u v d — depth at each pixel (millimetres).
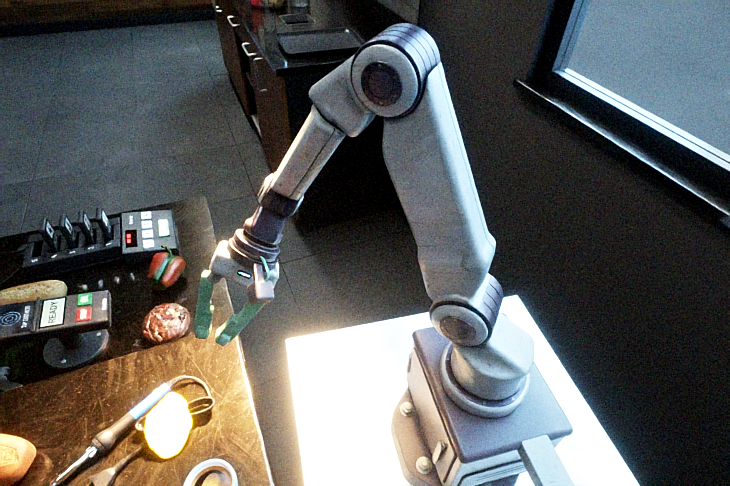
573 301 1345
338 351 883
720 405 988
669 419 1125
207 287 574
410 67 347
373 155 2153
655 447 1190
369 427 772
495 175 1554
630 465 1293
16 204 2400
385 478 711
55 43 4151
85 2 4299
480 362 536
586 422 793
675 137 989
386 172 2262
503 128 1450
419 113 376
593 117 1143
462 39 1537
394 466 725
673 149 988
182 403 653
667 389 1109
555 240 1353
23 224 2283
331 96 408
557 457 540
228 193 2542
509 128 1422
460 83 1613
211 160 2789
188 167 2722
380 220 2415
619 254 1143
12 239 1139
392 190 2366
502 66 1380
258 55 2045
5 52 3946
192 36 4431
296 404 798
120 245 1070
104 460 623
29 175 2599
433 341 657
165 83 3600
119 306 993
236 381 720
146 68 3805
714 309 947
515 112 1377
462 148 416
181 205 1267
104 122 3092
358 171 2182
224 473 577
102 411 675
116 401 687
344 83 393
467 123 1635
